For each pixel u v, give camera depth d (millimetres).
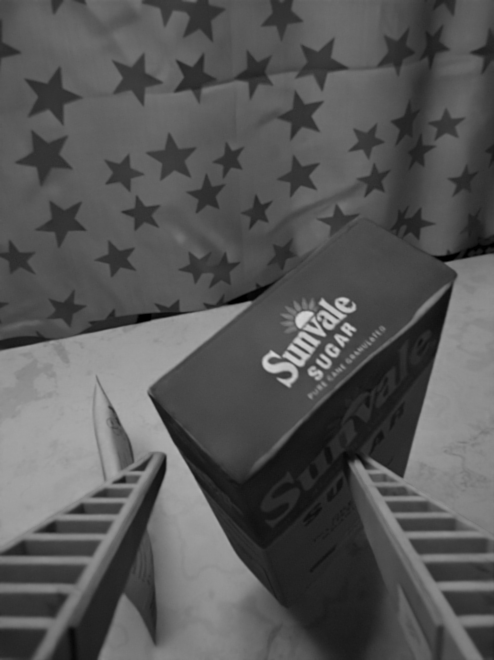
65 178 447
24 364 486
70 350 500
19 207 437
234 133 465
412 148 529
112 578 102
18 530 354
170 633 299
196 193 472
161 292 528
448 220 582
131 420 427
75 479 384
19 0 370
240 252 532
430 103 514
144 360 484
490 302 532
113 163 451
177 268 511
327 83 468
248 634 297
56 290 485
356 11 432
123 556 110
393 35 445
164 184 464
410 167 541
